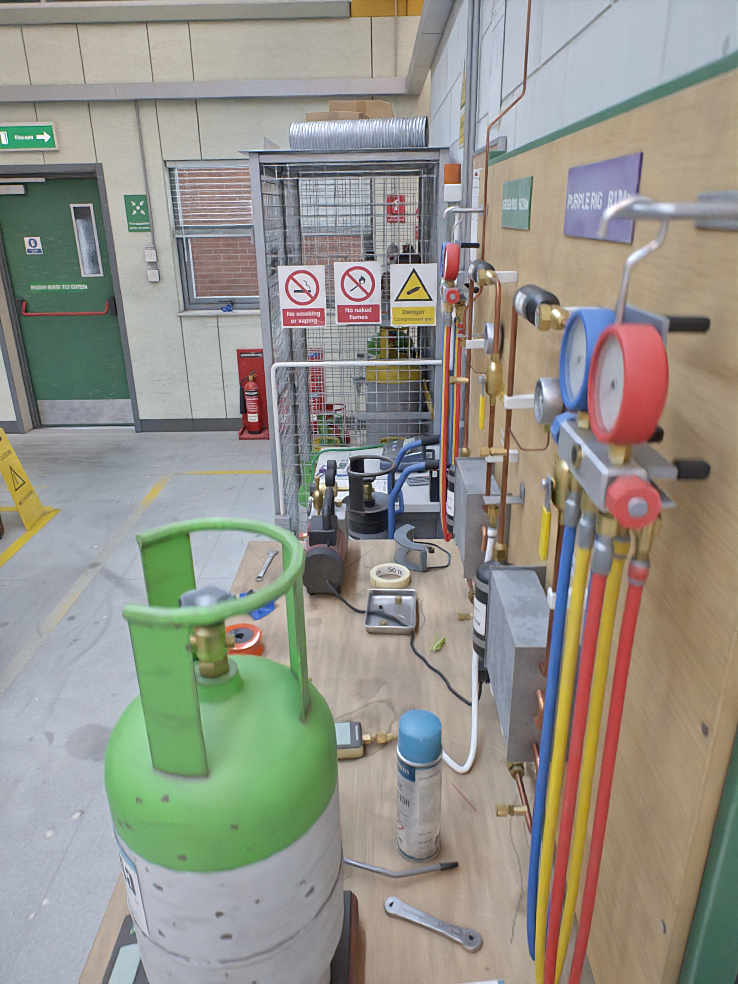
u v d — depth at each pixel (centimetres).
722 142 49.3
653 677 62.9
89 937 182.3
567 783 60.7
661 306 60.3
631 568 52.6
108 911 97.3
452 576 184.5
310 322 301.7
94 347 595.6
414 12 484.2
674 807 58.7
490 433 121.8
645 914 65.5
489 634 106.2
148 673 56.4
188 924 63.4
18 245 564.8
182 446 565.3
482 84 209.0
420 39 340.2
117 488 480.9
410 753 96.5
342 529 188.0
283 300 298.3
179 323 567.5
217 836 59.3
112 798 62.9
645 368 43.5
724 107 49.0
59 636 312.9
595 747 64.3
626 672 55.9
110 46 494.2
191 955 65.1
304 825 64.0
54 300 581.1
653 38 80.0
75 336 592.3
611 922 75.3
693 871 57.1
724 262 49.2
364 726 131.4
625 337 44.5
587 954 84.4
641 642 65.7
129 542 401.4
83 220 556.5
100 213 554.9
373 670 147.3
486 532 130.4
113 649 302.8
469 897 98.4
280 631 161.6
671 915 59.5
